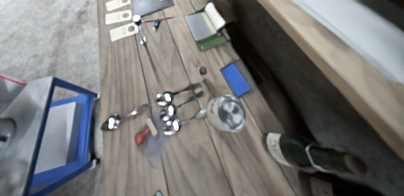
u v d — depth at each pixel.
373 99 0.165
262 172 0.429
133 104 0.522
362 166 0.253
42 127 0.607
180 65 0.609
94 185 0.943
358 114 0.368
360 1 0.248
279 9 0.241
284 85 0.562
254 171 0.430
